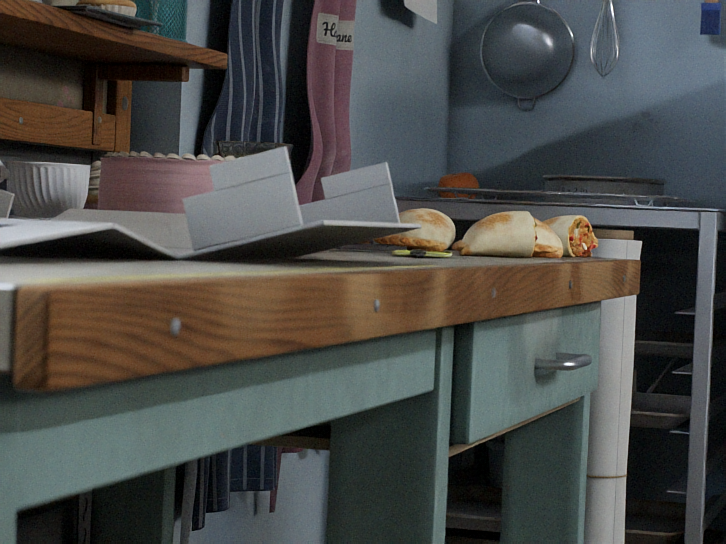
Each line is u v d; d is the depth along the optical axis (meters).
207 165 1.620
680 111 3.451
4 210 1.469
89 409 0.863
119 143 2.274
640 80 3.472
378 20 3.104
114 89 2.262
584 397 2.079
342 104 2.785
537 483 2.094
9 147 2.092
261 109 2.474
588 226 2.076
